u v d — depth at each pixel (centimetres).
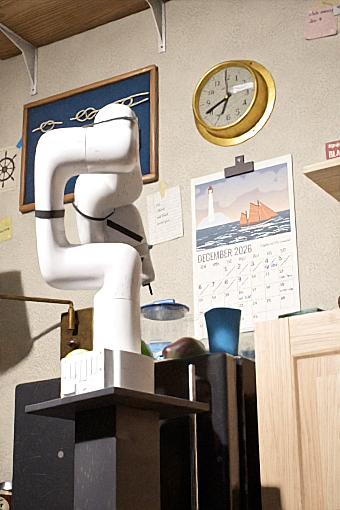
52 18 293.9
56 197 178.4
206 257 257.3
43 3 286.6
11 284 290.0
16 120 306.1
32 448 202.2
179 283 260.1
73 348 268.5
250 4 271.4
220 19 275.4
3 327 287.3
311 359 185.0
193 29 279.4
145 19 289.5
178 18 283.2
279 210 249.7
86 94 292.3
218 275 254.0
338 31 254.8
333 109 249.7
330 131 248.5
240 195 256.8
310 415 182.0
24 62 310.8
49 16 292.9
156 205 270.2
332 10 257.0
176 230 264.6
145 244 200.1
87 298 274.3
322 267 240.1
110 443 166.6
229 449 180.4
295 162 251.4
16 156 302.0
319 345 184.1
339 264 238.0
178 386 188.3
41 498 197.9
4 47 308.4
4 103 310.7
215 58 272.8
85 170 178.5
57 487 196.6
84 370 170.5
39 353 278.1
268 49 264.5
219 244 256.3
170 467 184.7
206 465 181.0
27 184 295.2
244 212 254.9
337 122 248.2
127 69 288.2
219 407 182.7
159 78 281.2
